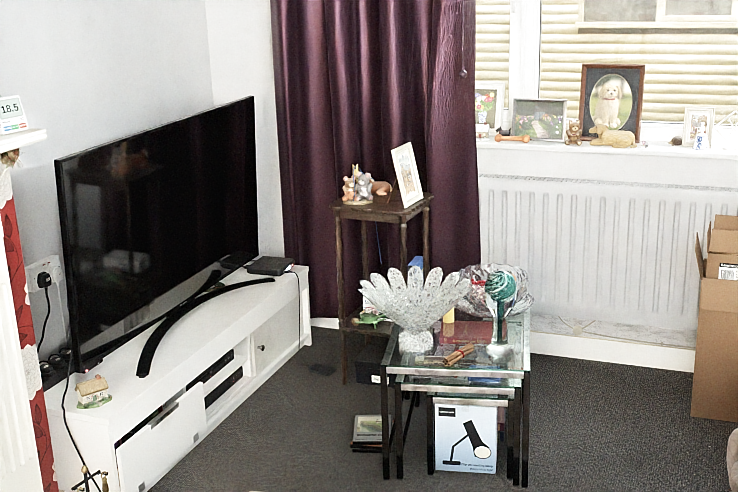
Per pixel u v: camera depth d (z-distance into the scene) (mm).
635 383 3608
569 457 3109
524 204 3620
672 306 3539
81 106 3275
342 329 3587
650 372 3695
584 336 3812
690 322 3526
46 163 3130
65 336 3217
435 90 3515
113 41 3412
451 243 3691
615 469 3030
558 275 3669
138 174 3032
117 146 2907
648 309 3569
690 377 3642
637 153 3485
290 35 3706
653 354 3715
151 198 3120
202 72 4001
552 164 3646
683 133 3499
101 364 3070
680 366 3690
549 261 3654
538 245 3650
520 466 3065
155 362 3071
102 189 2863
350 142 3744
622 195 3474
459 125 3574
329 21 3620
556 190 3559
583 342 3806
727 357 3239
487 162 3738
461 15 3462
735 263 3172
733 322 3195
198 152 3366
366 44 3733
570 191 3540
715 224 3318
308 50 3807
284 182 3922
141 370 2979
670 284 3520
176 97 3829
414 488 2961
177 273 3336
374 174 3880
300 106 3846
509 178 3647
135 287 3099
